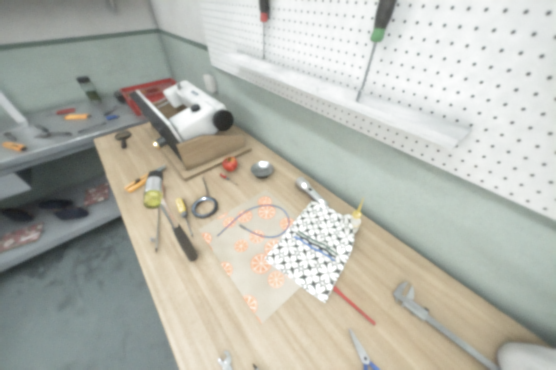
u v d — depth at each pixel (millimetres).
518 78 354
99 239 1653
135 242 707
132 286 1394
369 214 789
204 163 984
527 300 513
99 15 1404
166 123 822
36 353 1144
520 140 385
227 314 551
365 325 531
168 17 1390
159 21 1543
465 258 584
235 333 521
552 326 497
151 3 1508
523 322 542
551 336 507
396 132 552
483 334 516
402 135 543
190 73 1530
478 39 369
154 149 1103
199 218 777
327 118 739
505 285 536
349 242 681
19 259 1331
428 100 466
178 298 580
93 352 1145
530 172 393
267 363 480
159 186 449
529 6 316
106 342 1177
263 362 481
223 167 948
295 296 582
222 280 614
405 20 435
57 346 1166
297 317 545
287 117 905
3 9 1166
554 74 325
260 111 1045
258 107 1043
